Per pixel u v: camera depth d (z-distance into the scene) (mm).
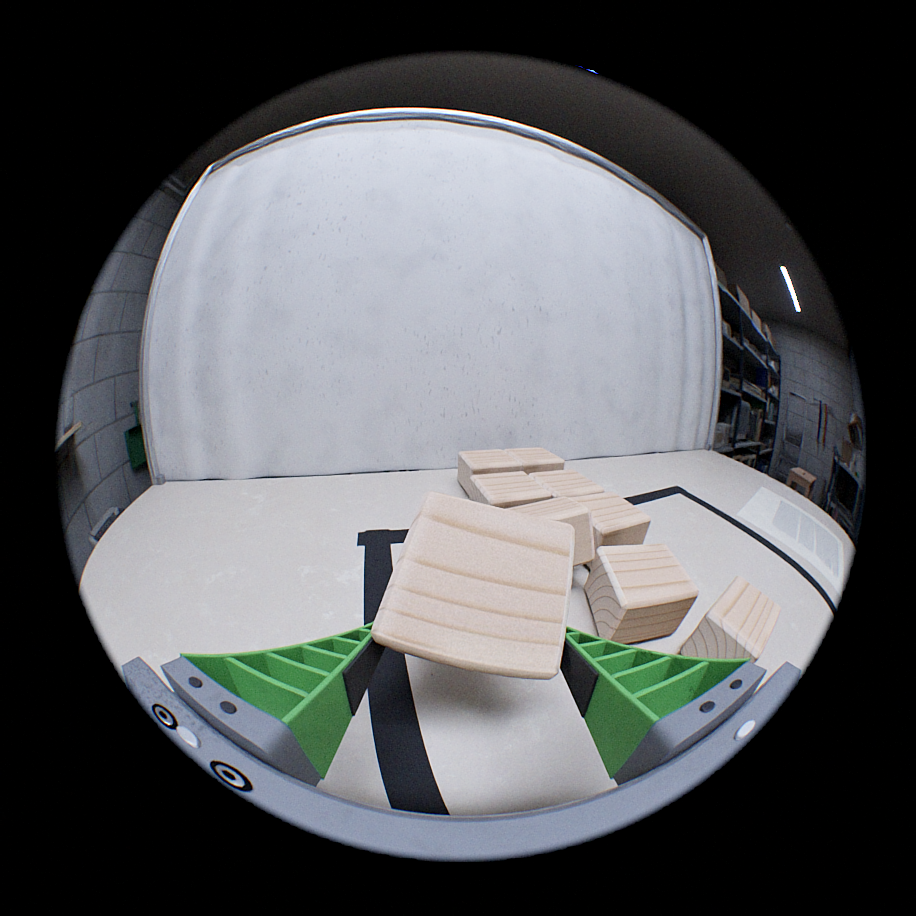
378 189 315
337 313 378
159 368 286
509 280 420
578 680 70
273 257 309
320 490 388
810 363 1113
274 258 310
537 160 339
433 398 453
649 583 152
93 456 302
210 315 303
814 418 1248
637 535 237
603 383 530
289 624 161
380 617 89
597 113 332
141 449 753
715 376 646
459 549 109
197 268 254
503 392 479
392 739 92
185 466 359
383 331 406
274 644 139
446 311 417
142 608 90
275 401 389
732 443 1538
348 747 80
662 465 538
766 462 2363
